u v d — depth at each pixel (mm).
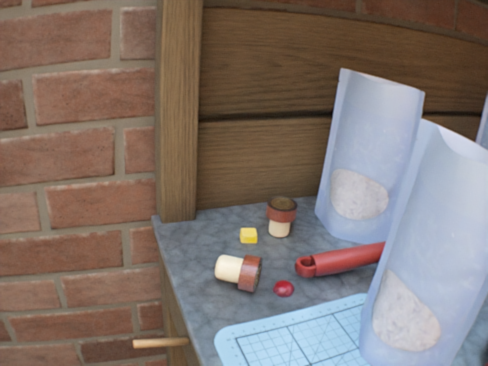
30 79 428
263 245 478
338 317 368
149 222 568
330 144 509
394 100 415
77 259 549
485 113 560
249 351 327
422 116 616
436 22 587
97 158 499
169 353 620
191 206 509
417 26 582
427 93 597
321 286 414
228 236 491
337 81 531
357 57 525
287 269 439
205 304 381
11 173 462
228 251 463
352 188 477
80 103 461
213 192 538
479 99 652
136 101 487
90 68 451
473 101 648
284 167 560
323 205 534
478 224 222
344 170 481
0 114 428
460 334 248
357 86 448
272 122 524
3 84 414
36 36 408
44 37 412
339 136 484
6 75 414
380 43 528
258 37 468
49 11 402
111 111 480
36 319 568
